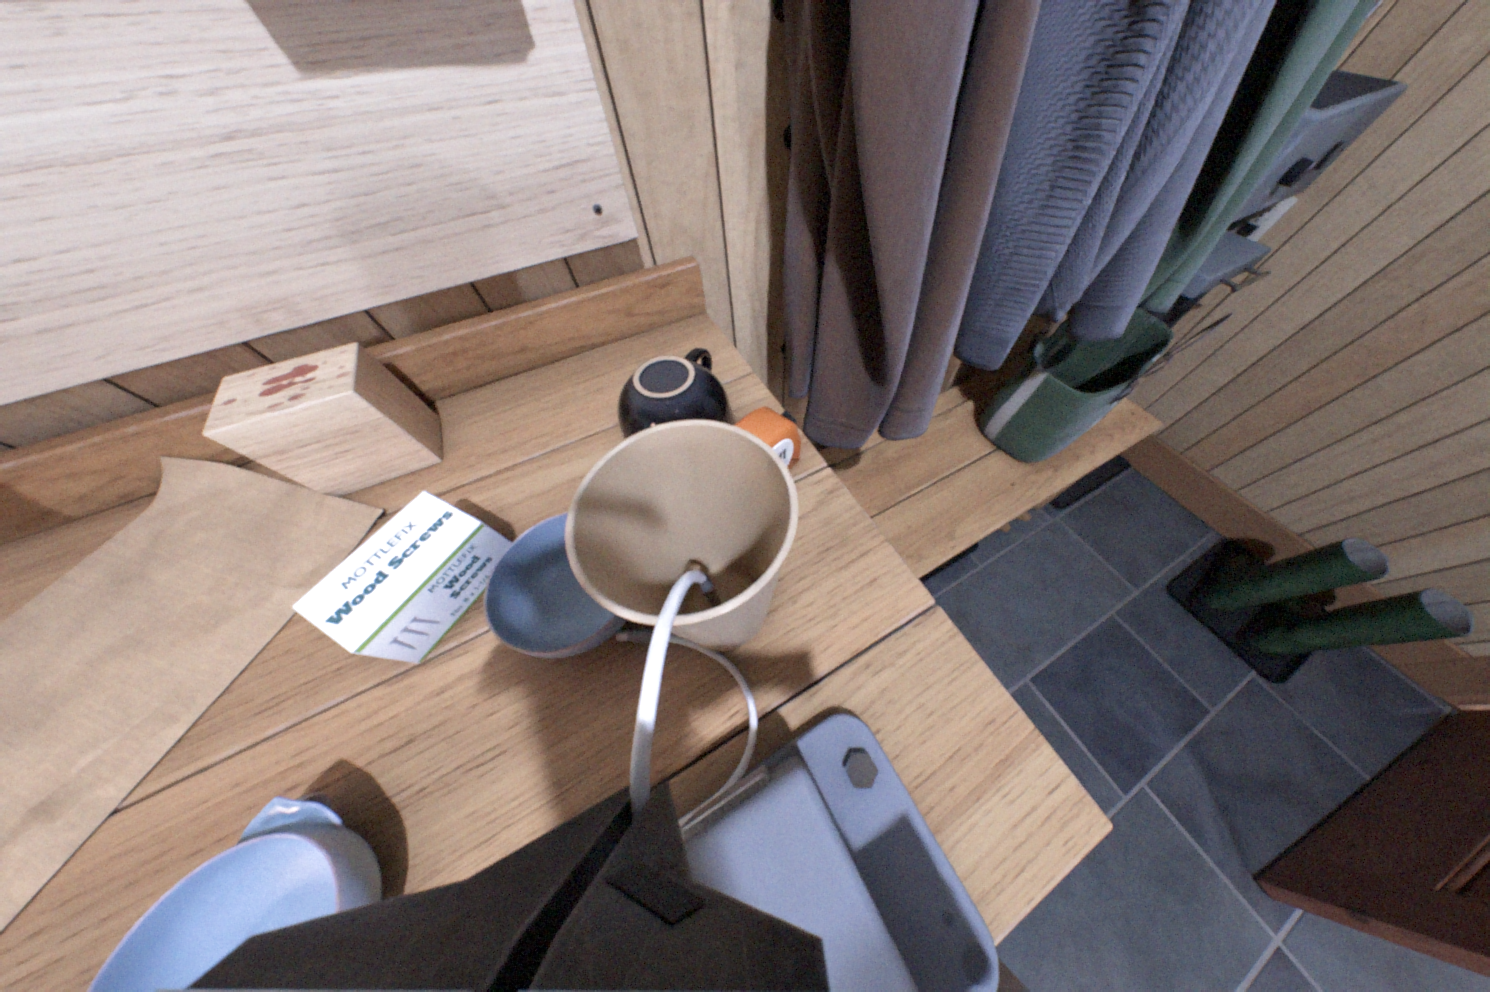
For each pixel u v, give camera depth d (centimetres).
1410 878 69.6
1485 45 66.2
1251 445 112.5
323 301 28.8
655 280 40.5
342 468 30.9
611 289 39.0
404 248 28.8
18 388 24.8
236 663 25.6
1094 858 85.8
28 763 22.9
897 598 27.7
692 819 16.7
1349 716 99.7
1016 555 124.4
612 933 5.2
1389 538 97.5
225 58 20.1
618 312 41.1
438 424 36.7
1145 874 84.3
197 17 19.0
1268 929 79.9
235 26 19.6
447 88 24.3
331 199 25.3
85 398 28.9
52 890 20.0
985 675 25.0
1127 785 92.6
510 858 6.9
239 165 22.7
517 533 30.8
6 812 21.6
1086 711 100.9
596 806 8.8
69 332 24.2
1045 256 41.9
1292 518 111.4
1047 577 120.4
